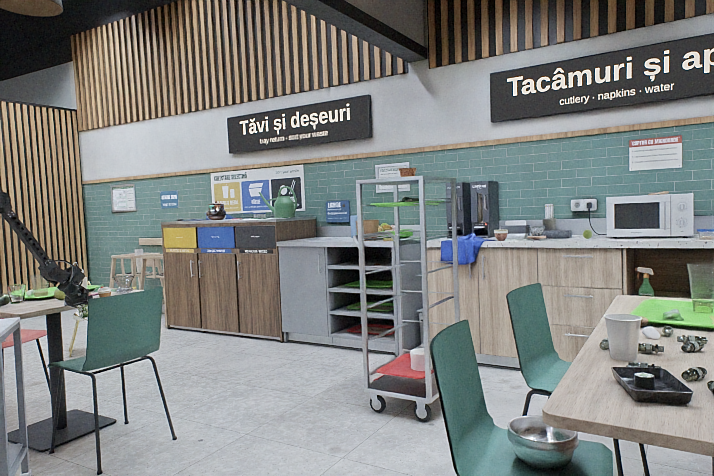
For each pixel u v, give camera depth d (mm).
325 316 4468
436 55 4437
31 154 6562
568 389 1214
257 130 5433
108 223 6879
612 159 3813
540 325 2344
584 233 3525
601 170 3854
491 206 4059
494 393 3287
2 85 7926
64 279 2455
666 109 3635
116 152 6705
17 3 2988
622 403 1123
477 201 4168
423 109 4535
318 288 4486
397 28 4055
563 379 1281
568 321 3467
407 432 2771
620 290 3299
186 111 5966
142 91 6363
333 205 5054
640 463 2384
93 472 2502
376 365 3951
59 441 2829
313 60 5040
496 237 3680
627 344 1402
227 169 5729
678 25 3573
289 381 3666
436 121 4481
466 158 4361
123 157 6642
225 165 5767
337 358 4176
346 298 4675
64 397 3001
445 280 3887
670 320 1832
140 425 3023
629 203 3412
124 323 2596
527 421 1564
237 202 5699
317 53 5027
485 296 3740
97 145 6891
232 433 2852
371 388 3022
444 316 3911
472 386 1653
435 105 4477
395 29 4026
